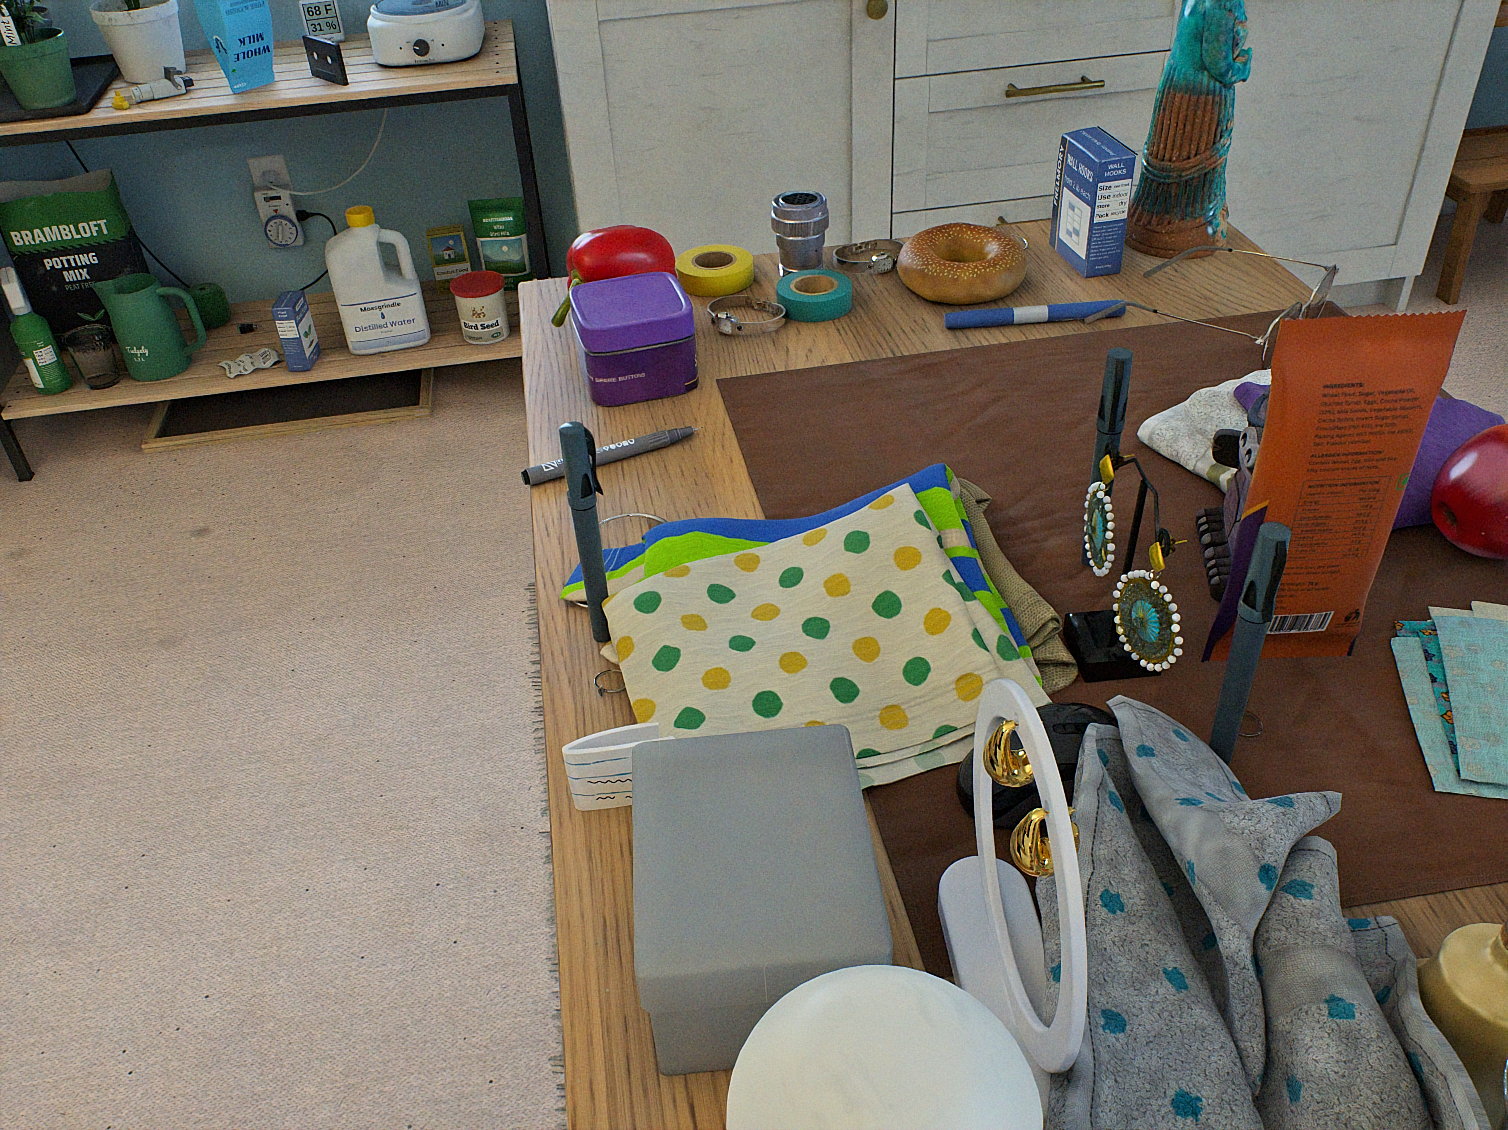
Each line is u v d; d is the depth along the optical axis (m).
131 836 1.603
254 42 1.985
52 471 2.323
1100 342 0.939
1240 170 2.292
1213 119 0.989
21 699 1.823
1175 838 0.497
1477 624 0.659
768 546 0.701
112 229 2.288
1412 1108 0.412
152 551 2.102
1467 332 2.464
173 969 1.439
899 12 2.020
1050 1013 0.461
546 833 1.571
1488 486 0.672
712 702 0.615
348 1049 1.347
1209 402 0.784
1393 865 0.549
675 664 0.631
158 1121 1.292
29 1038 1.377
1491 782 0.579
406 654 1.858
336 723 1.749
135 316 2.210
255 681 1.828
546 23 2.363
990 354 0.933
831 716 0.620
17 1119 1.302
